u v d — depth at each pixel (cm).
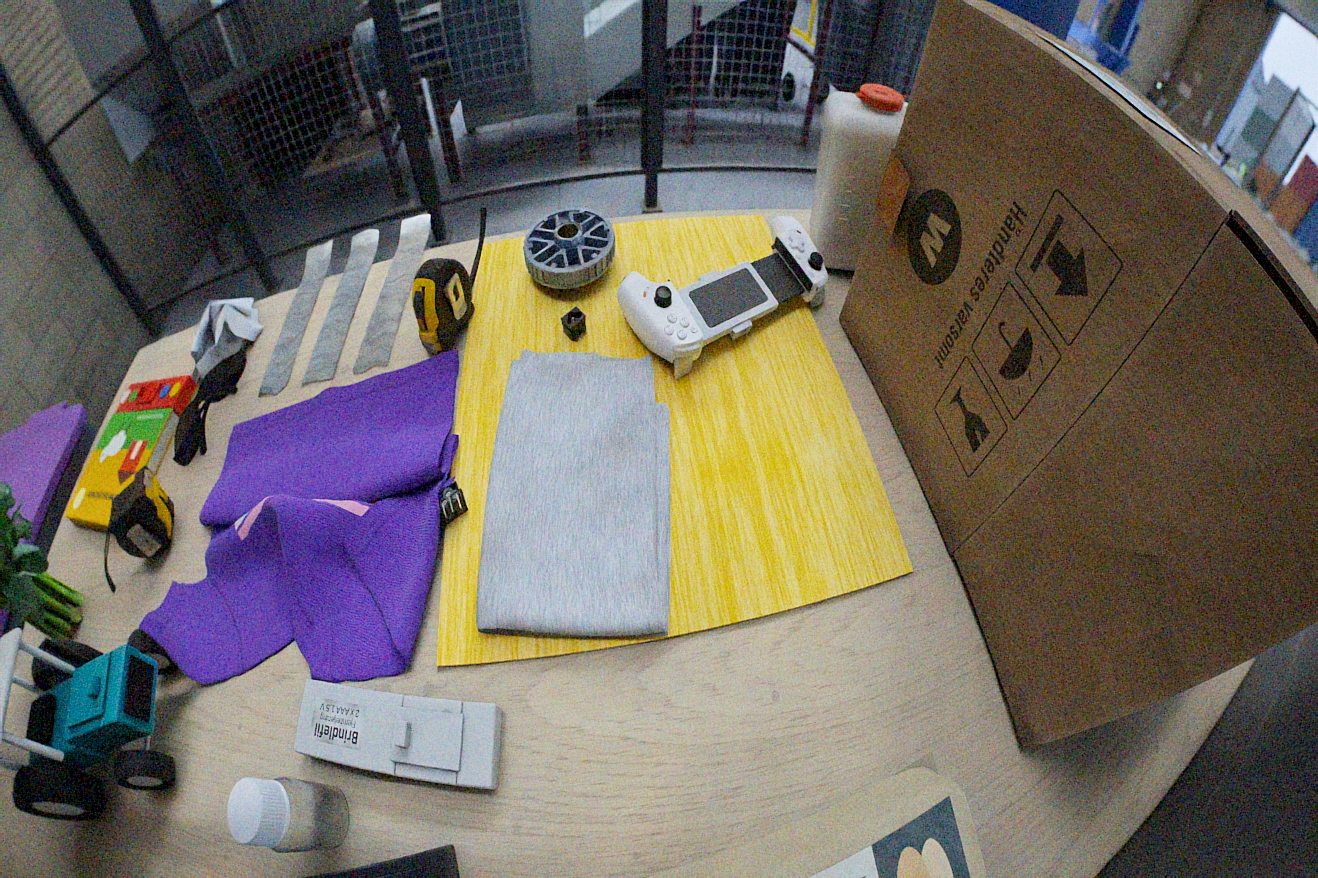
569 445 37.3
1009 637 25.6
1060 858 19.6
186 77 145.5
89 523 32.4
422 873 21.2
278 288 200.0
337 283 52.8
